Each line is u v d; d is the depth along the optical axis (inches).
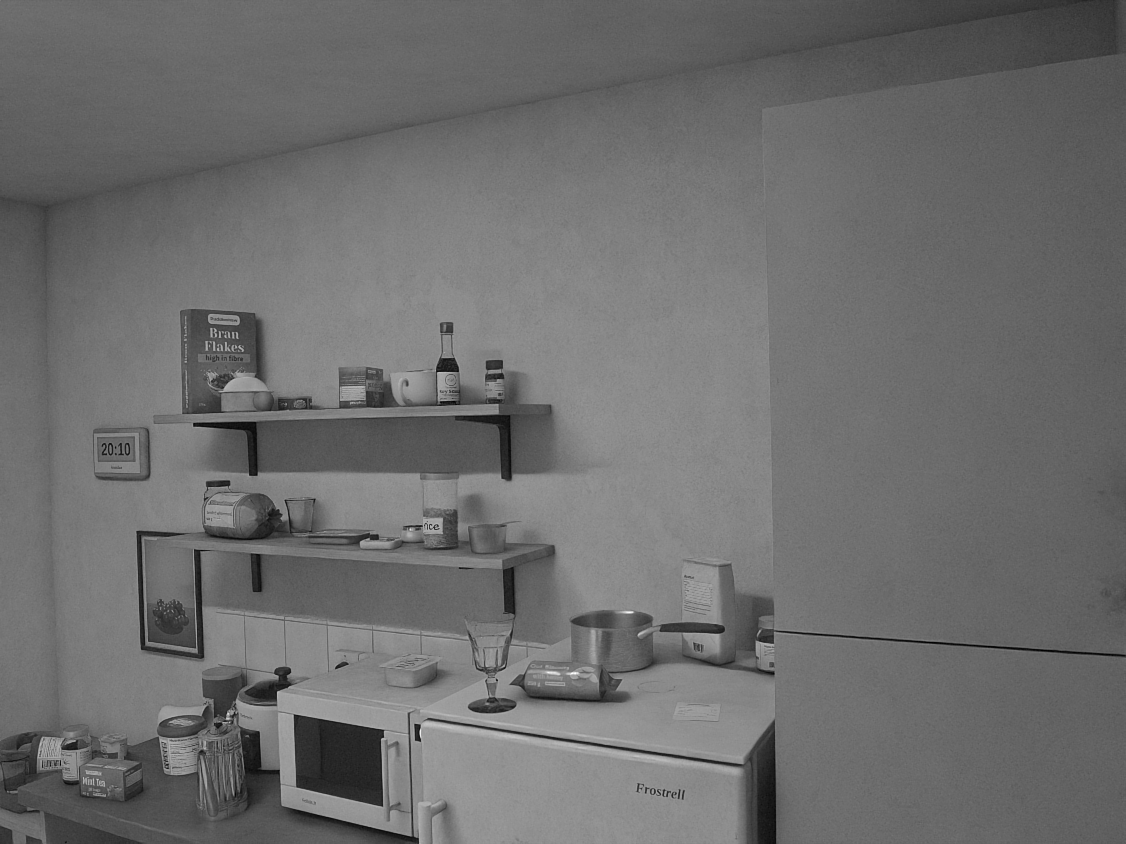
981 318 45.55
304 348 95.20
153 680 106.65
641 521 78.64
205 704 95.46
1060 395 43.99
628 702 59.86
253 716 82.64
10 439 110.15
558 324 81.91
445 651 87.41
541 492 82.93
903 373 47.29
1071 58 63.29
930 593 46.84
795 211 49.65
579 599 81.39
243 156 96.70
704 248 75.75
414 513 89.24
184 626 103.64
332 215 93.30
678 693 61.55
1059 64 43.68
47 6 60.05
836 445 48.88
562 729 54.86
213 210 100.94
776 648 50.48
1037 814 44.61
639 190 78.24
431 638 88.11
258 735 82.33
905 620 47.41
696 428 76.31
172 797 77.67
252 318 95.73
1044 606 44.43
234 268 99.58
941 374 46.46
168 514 104.89
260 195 97.74
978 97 45.39
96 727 111.66
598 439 80.33
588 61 73.43
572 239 81.16
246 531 88.95
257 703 82.74
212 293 101.14
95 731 111.77
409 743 68.66
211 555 101.83
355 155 91.88
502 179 84.26
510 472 83.98
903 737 47.50
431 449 88.22
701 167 75.75
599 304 80.09
